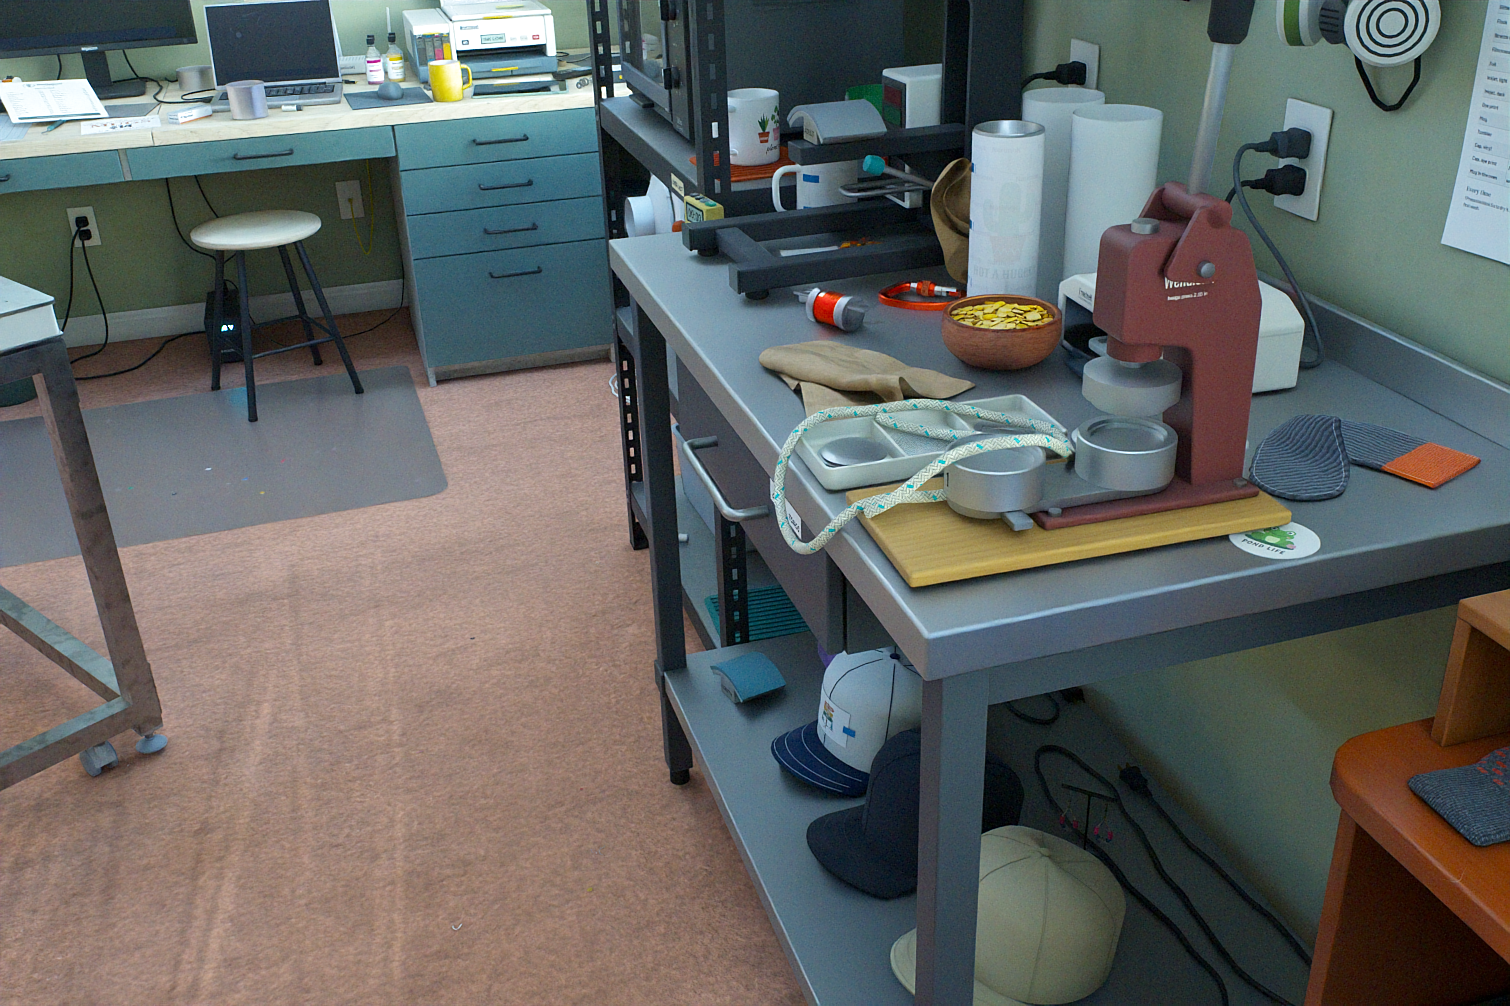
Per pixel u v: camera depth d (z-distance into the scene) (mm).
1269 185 1459
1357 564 1074
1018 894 1495
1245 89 1539
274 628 2720
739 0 2072
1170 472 1100
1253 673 1703
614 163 2643
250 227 3595
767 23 2099
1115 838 1774
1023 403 1302
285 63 3731
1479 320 1273
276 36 3720
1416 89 1301
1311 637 1583
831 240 1853
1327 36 1283
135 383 3923
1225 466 1121
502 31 3804
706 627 2408
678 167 2076
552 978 1887
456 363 3805
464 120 3548
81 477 2130
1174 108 1672
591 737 2371
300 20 3729
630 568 2890
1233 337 1072
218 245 3492
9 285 2091
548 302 3812
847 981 1573
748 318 1585
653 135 2281
